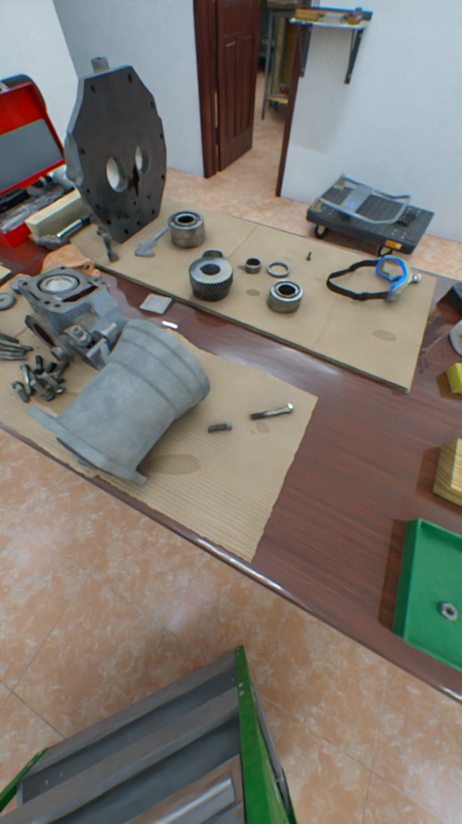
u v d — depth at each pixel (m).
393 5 1.475
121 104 0.595
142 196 0.749
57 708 0.847
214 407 0.515
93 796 0.507
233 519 0.418
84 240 0.767
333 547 0.404
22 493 1.164
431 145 1.812
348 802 0.763
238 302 0.648
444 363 0.580
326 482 0.452
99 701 0.855
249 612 0.972
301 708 0.854
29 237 0.779
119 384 0.353
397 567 0.393
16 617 0.956
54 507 1.138
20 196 0.837
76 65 2.397
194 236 0.727
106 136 0.597
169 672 0.891
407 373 0.551
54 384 0.504
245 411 0.512
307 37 1.690
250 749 0.433
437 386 0.550
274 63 3.365
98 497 1.160
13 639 0.927
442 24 1.454
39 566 1.033
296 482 0.451
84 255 0.733
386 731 0.832
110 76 0.552
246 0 2.053
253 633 0.943
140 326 0.366
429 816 0.753
